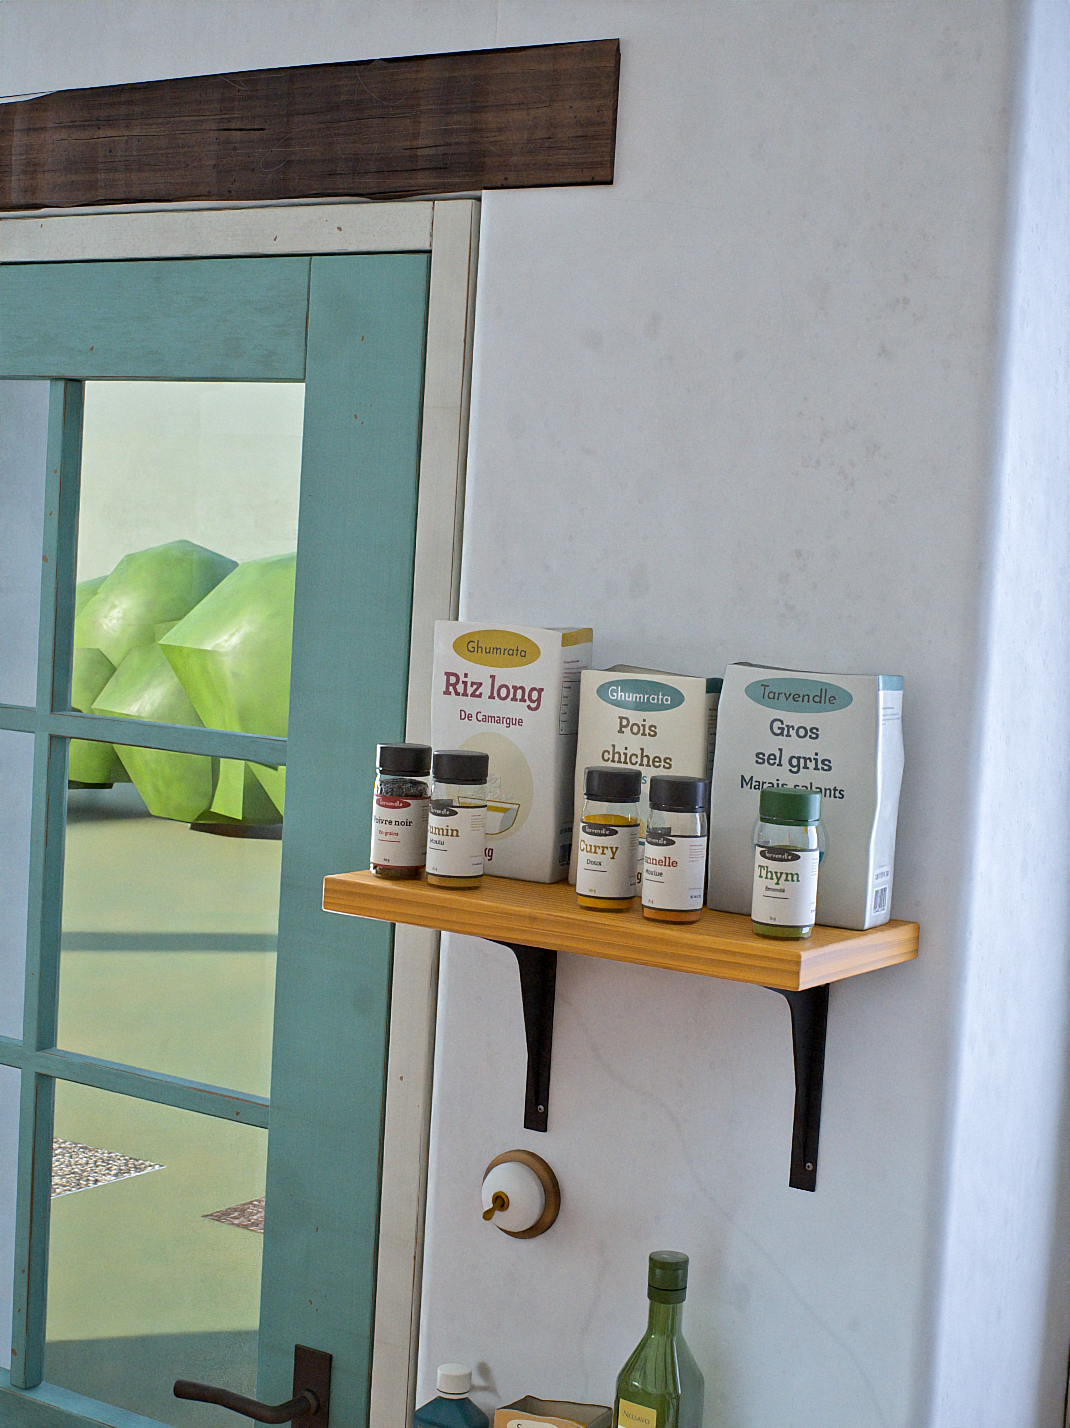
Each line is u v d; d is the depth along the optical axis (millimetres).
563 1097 1957
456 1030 2016
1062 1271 2002
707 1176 1882
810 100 1803
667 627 1888
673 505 1881
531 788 1858
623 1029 1922
